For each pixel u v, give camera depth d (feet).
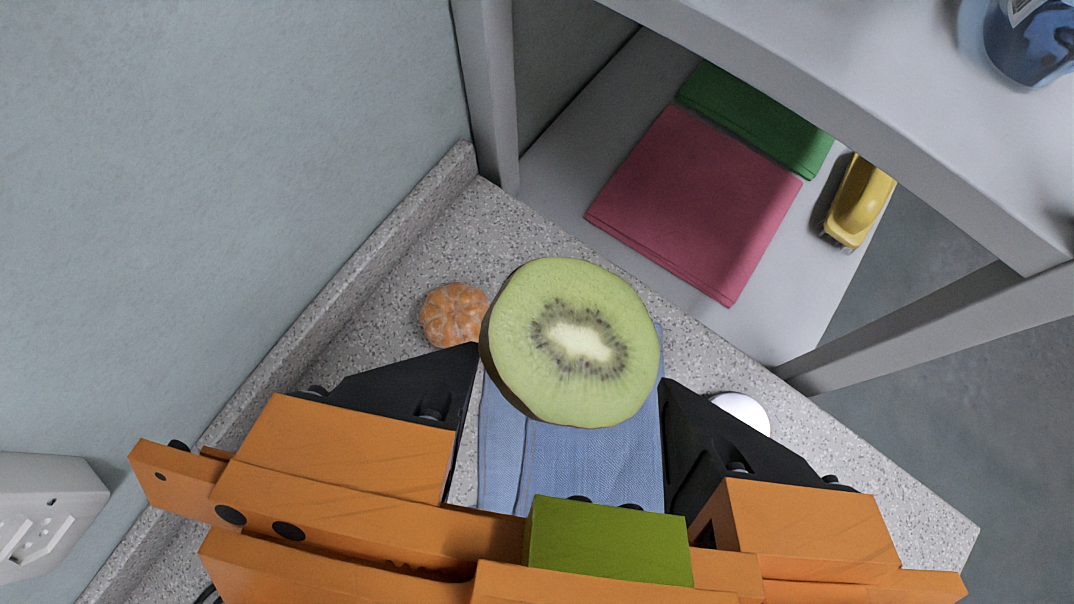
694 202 1.907
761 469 0.411
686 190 1.923
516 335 0.507
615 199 1.922
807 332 1.774
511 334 0.505
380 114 1.181
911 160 0.685
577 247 1.611
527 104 1.812
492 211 1.656
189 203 0.867
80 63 0.556
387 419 0.378
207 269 1.006
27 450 0.815
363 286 1.509
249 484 0.309
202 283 1.017
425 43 1.145
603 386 0.532
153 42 0.626
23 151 0.556
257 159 0.948
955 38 0.718
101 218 0.722
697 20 0.752
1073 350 4.320
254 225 1.053
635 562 0.276
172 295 0.959
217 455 0.380
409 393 0.435
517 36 1.456
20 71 0.501
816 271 1.840
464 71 1.309
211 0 0.660
